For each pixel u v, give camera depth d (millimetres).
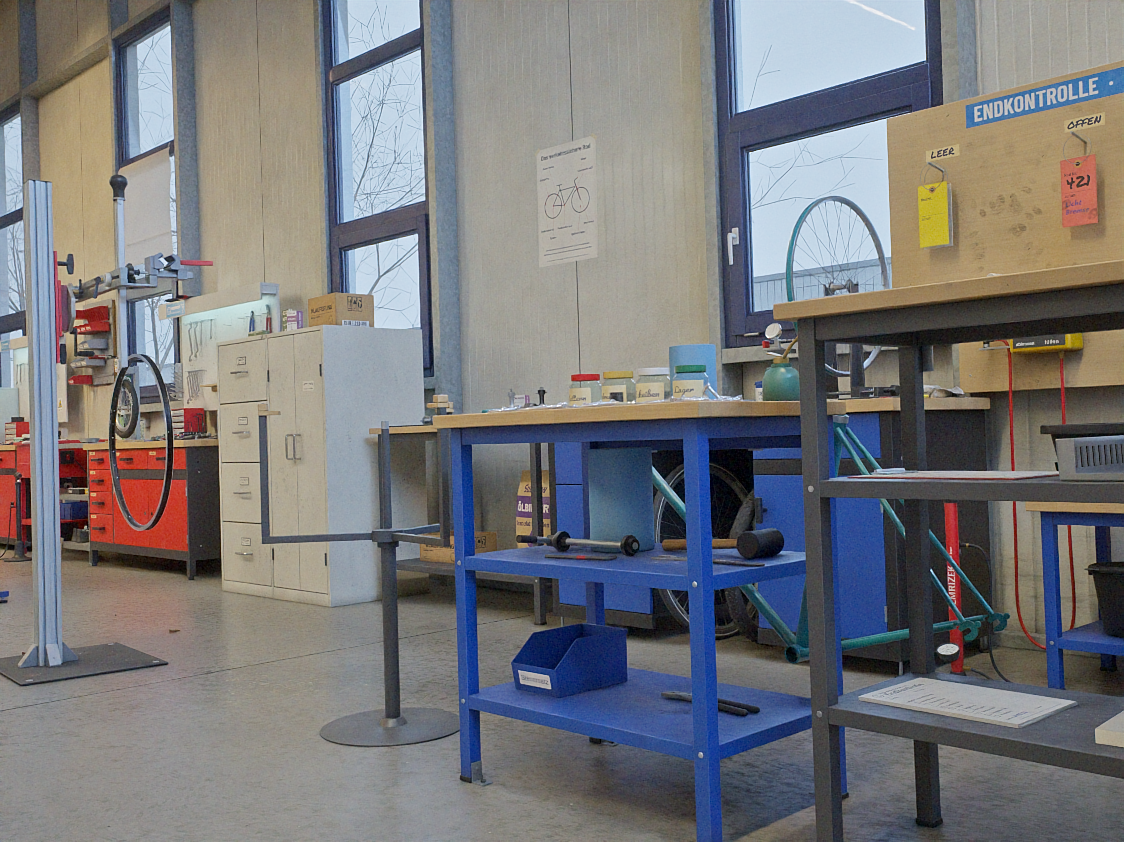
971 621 2295
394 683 3179
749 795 2505
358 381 5718
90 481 7922
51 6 10475
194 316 8204
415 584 5916
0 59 11429
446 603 5564
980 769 2647
